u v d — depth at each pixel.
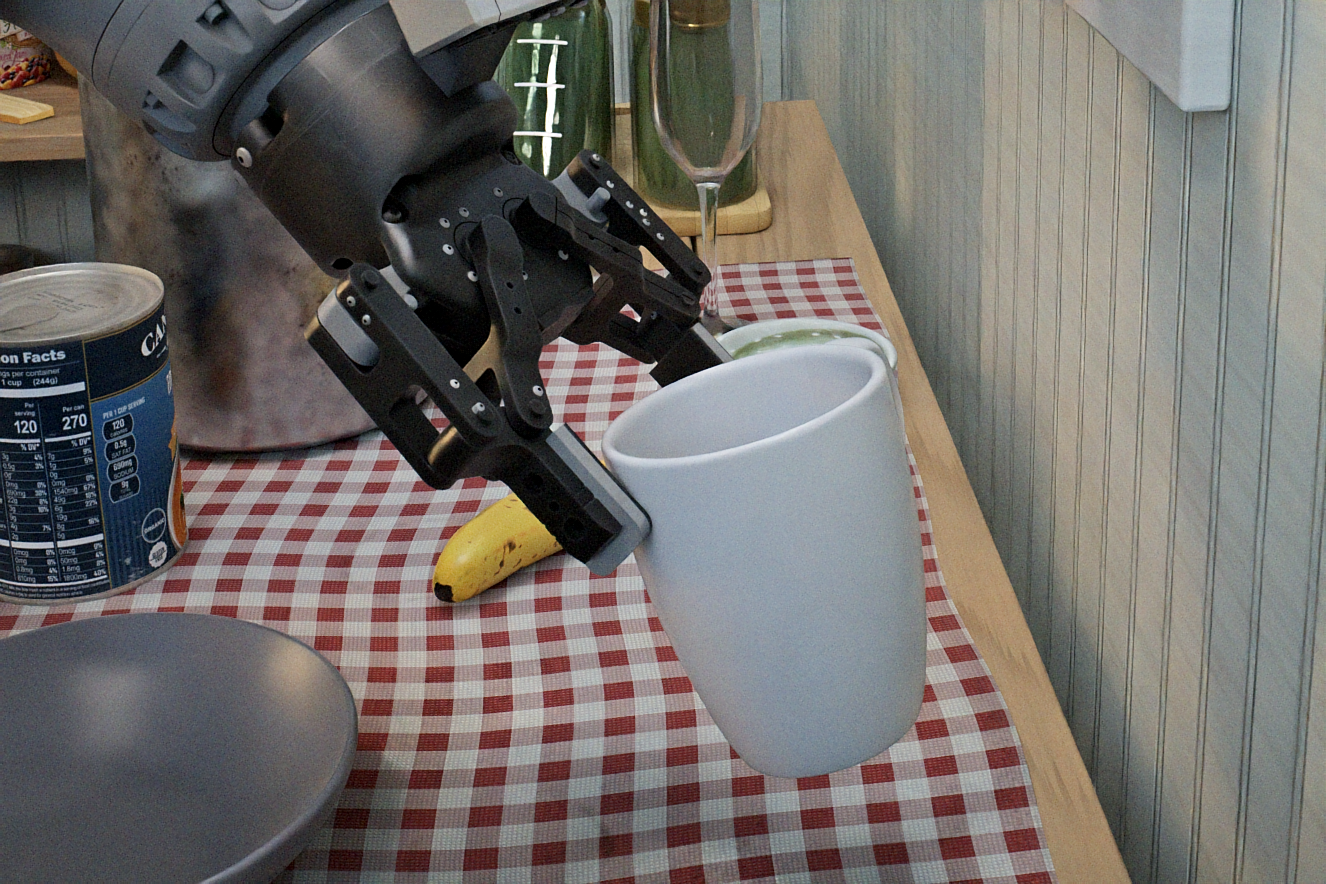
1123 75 0.669
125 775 0.629
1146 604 0.658
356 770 0.650
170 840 0.597
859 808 0.628
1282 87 0.508
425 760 0.656
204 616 0.658
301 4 0.537
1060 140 0.768
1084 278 0.735
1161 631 0.640
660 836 0.615
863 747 0.524
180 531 0.794
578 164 0.613
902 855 0.604
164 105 0.548
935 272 1.087
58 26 0.548
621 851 0.608
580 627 0.741
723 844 0.611
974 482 0.983
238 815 0.607
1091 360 0.728
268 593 0.766
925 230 1.118
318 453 0.890
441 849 0.609
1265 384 0.529
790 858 0.603
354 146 0.533
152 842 0.596
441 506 0.839
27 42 1.727
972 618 0.748
